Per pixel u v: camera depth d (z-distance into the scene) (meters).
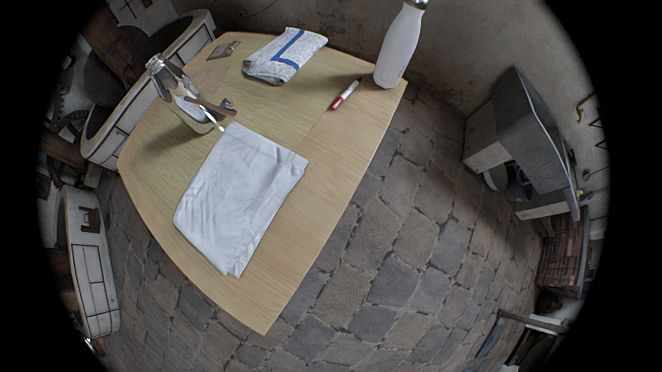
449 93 1.175
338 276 0.924
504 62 0.546
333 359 0.754
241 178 0.305
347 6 0.914
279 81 0.373
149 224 0.277
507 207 1.049
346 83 0.380
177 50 0.698
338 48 1.410
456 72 0.949
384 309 0.865
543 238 0.937
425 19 0.713
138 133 0.343
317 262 0.942
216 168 0.308
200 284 0.256
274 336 0.795
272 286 0.267
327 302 0.879
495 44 0.495
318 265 0.938
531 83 0.456
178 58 0.760
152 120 0.354
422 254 0.958
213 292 0.254
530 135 0.443
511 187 0.994
